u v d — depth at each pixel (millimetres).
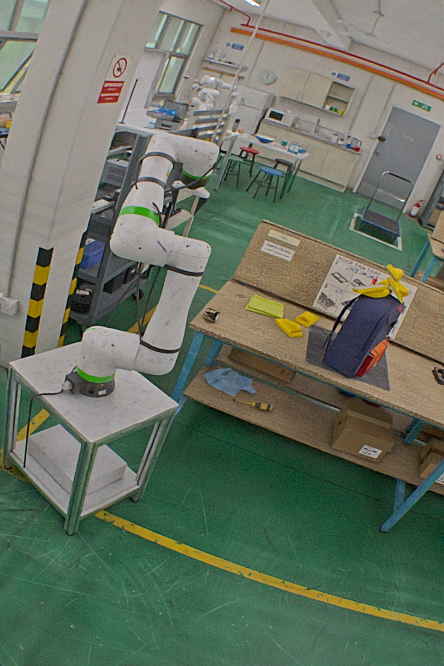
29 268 2382
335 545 2324
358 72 8362
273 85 8978
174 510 2281
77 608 1702
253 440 2842
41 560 1845
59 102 1935
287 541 2284
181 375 2338
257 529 2306
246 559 2138
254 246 2581
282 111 8823
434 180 8988
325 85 8418
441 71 7490
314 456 2858
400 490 2548
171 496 2348
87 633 1615
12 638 1490
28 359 1905
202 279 4363
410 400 2113
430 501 2756
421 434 3011
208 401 2748
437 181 8978
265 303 2473
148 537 2109
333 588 2089
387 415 2785
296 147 7004
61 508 1952
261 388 2977
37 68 1874
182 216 4340
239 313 2337
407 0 3586
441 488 2614
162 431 1980
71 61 1825
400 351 2475
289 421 2788
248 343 2140
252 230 5795
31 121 2010
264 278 2578
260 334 2230
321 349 2265
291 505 2493
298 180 8955
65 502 1972
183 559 2056
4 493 2071
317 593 2047
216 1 7566
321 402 3325
